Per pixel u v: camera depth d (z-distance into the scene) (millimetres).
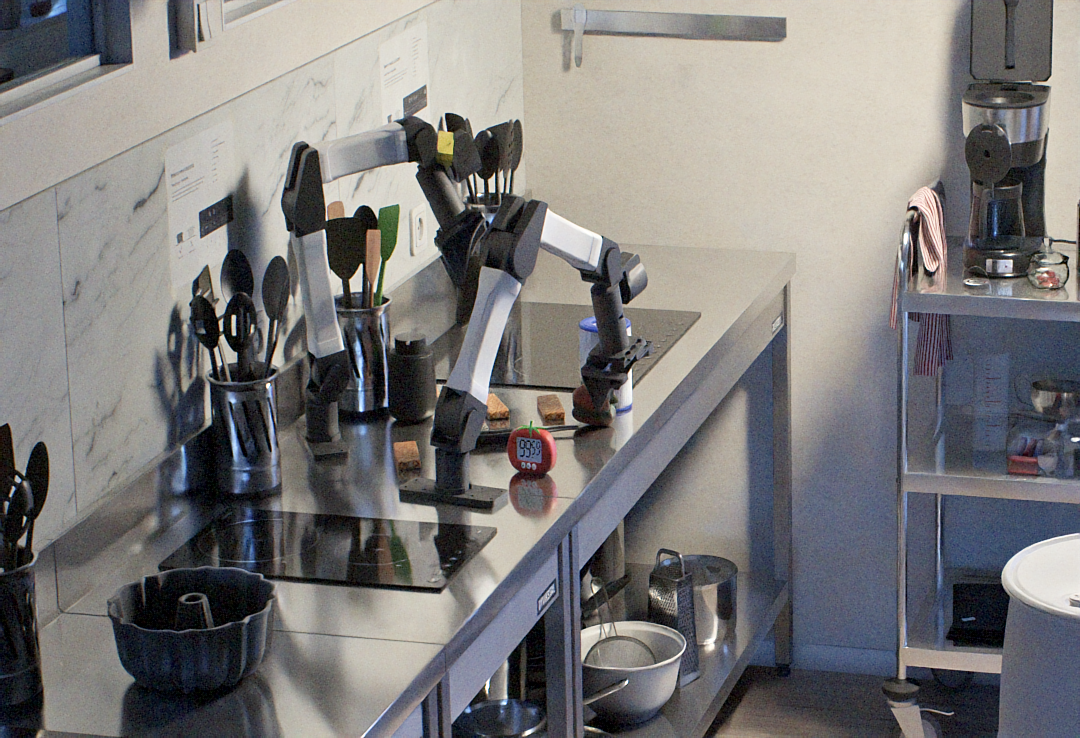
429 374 5595
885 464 6978
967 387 6892
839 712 6879
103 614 4646
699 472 7082
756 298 6503
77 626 4596
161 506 5016
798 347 6958
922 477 6367
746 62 6827
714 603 6606
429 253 6360
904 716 6496
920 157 6791
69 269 4687
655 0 6839
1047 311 6225
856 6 6742
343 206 5691
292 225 5388
